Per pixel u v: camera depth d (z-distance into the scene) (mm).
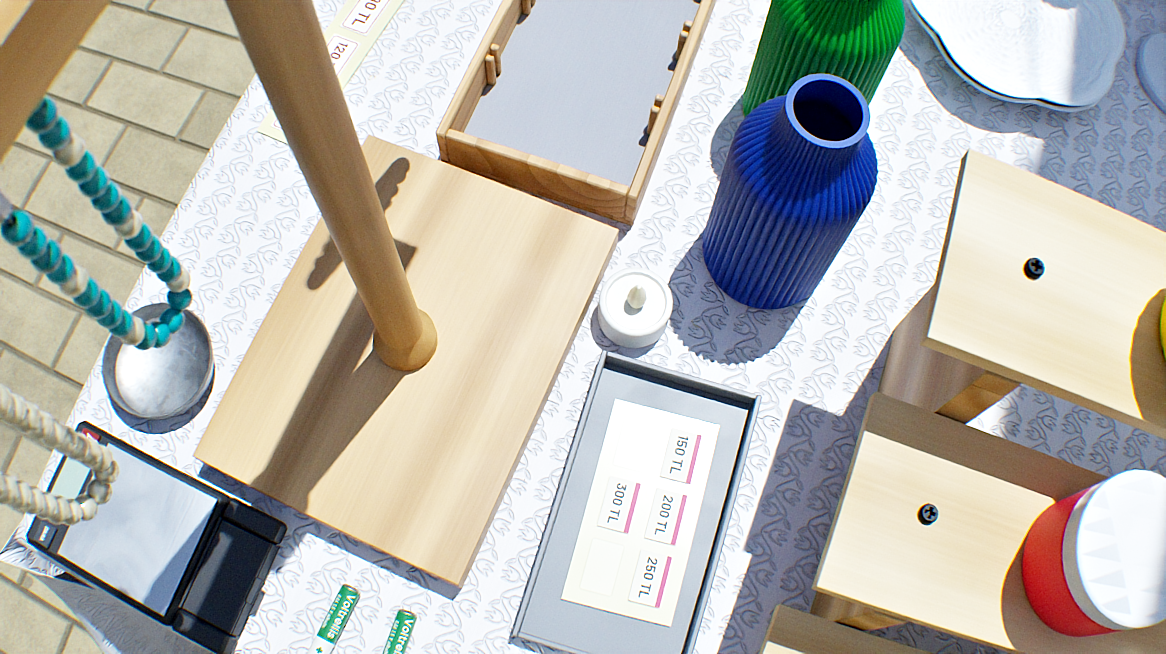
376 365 490
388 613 466
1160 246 344
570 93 568
